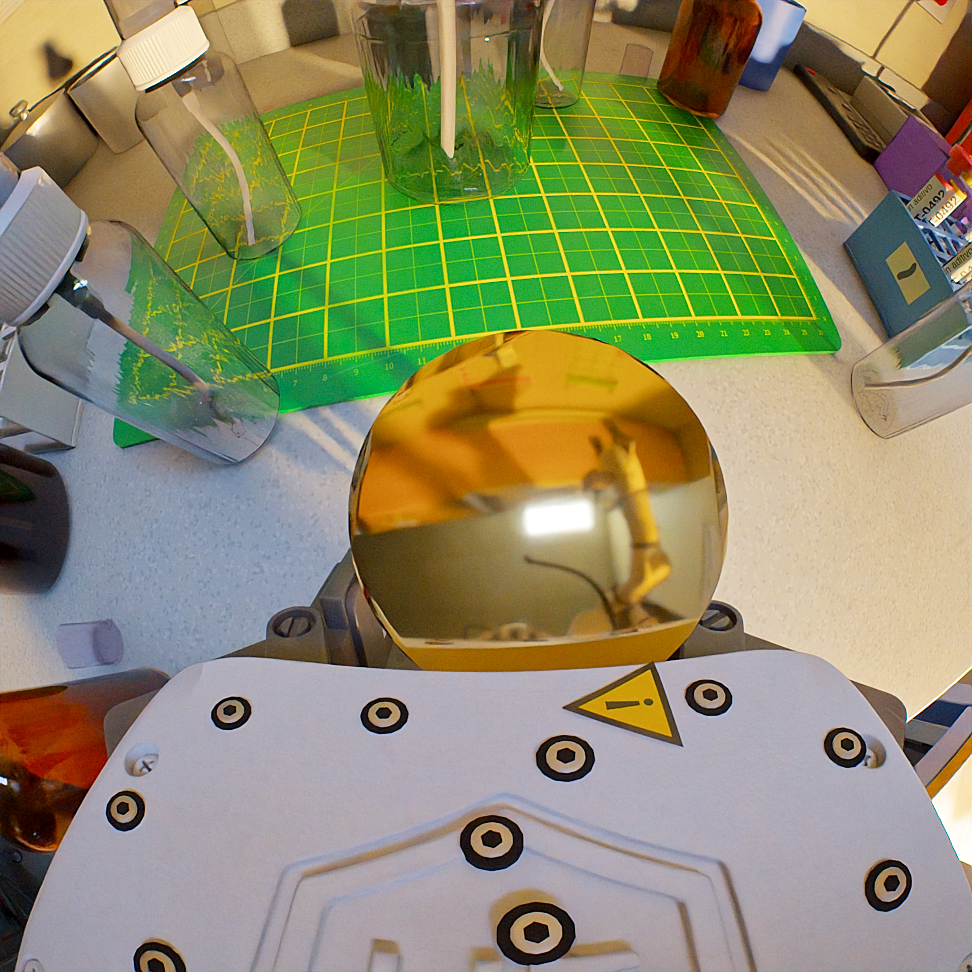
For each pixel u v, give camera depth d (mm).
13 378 111
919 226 127
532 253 173
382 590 55
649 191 185
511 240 175
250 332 165
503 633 54
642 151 193
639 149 194
